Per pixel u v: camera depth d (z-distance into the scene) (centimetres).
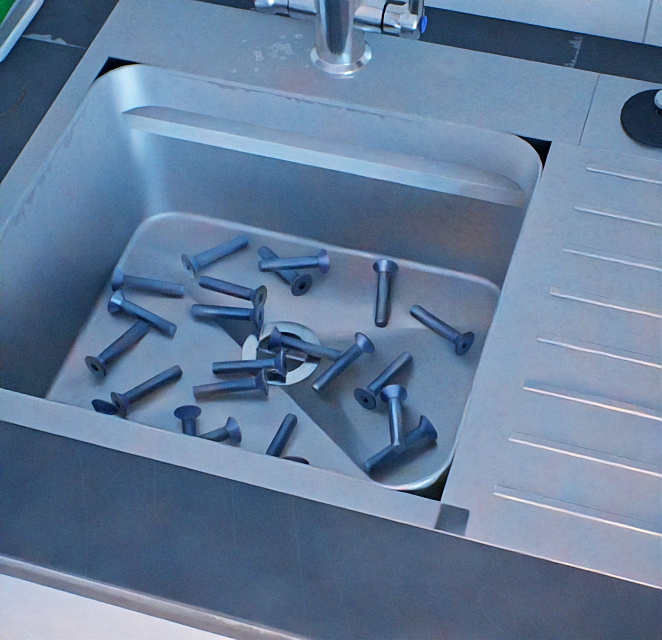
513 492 79.9
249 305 112.0
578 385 85.0
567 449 81.7
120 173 111.6
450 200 106.7
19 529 79.9
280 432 102.5
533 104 101.0
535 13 106.2
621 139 98.5
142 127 108.7
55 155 100.0
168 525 79.8
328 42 101.4
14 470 82.5
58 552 78.9
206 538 79.2
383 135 103.2
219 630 78.6
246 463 82.1
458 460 81.8
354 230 113.2
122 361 108.8
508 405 84.2
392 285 112.9
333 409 105.3
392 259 114.4
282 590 76.9
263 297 111.3
